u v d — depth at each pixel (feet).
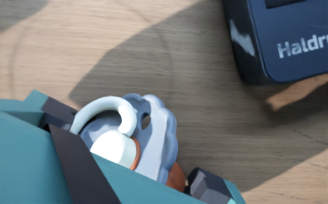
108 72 0.448
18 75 0.427
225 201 0.393
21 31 0.428
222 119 0.478
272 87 0.493
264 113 0.490
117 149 0.365
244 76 0.463
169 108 0.464
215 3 0.477
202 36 0.473
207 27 0.474
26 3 0.429
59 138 0.222
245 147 0.485
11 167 0.185
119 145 0.367
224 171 0.478
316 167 0.506
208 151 0.474
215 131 0.476
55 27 0.436
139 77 0.456
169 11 0.464
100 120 0.432
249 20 0.414
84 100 0.442
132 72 0.454
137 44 0.456
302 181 0.501
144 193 0.231
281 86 0.496
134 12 0.455
